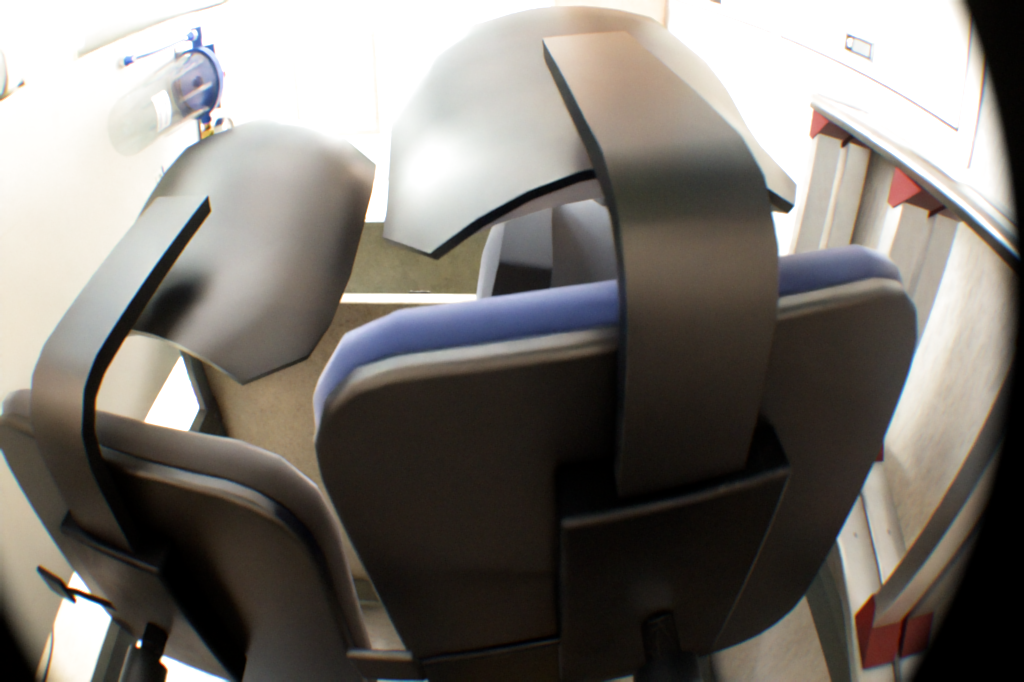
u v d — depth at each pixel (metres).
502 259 0.493
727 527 0.257
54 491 0.355
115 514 0.309
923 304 0.429
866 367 0.254
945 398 0.433
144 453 0.334
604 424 0.268
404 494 0.297
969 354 0.388
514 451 0.277
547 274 0.477
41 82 0.467
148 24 0.787
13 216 0.440
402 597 0.359
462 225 0.346
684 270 0.202
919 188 0.357
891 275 0.246
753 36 0.978
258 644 0.447
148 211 0.465
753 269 0.200
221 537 0.344
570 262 0.559
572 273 0.542
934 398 0.457
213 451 0.341
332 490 0.298
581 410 0.263
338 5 2.121
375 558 0.333
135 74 0.715
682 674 0.252
